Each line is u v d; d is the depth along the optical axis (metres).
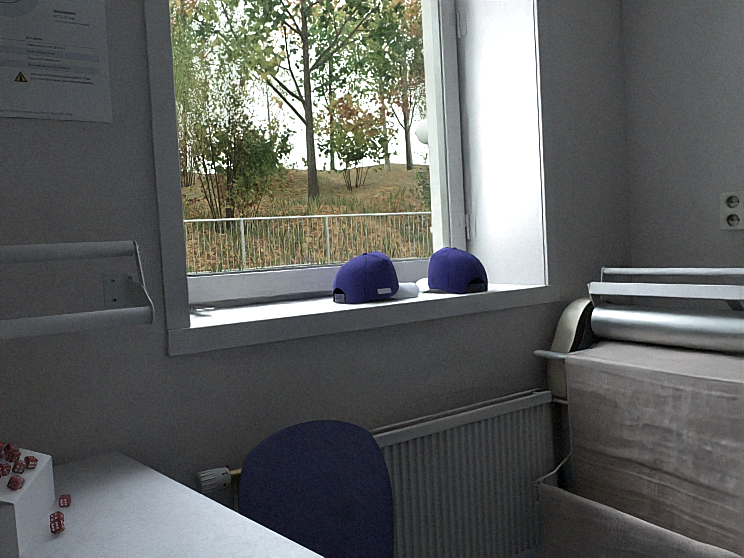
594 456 1.714
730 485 1.397
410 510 1.555
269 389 1.447
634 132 2.163
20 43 1.152
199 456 1.357
